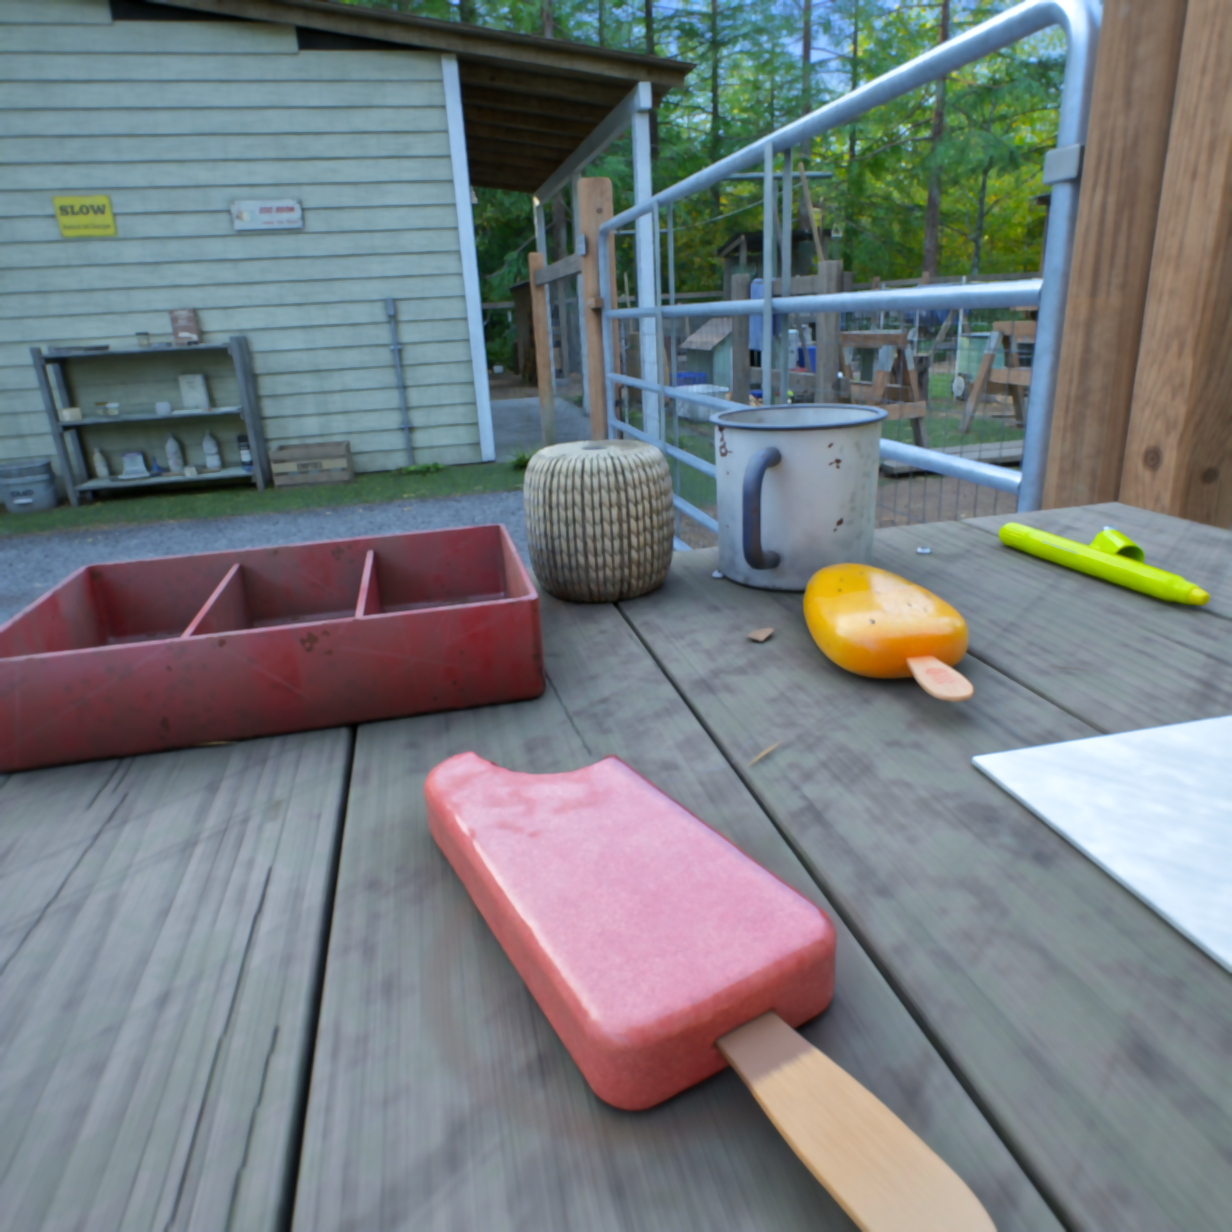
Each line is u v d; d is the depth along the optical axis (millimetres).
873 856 218
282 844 237
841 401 5851
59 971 194
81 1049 172
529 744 285
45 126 4764
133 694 283
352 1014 177
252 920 207
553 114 6614
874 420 397
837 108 1570
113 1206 141
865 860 217
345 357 5477
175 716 289
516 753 280
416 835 238
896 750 269
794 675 327
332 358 5462
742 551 425
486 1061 164
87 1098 161
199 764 284
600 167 15635
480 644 305
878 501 4162
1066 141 1050
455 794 223
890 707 297
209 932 204
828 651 324
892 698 304
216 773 278
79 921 210
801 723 289
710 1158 143
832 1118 136
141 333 4998
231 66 4868
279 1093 160
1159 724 276
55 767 287
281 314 5319
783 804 243
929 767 258
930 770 256
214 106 4905
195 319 5150
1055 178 1067
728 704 306
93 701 281
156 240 5054
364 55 4995
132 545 4089
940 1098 152
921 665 299
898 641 306
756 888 179
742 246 14561
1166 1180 136
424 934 199
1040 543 445
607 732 291
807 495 401
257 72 4902
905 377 5073
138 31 4727
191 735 292
